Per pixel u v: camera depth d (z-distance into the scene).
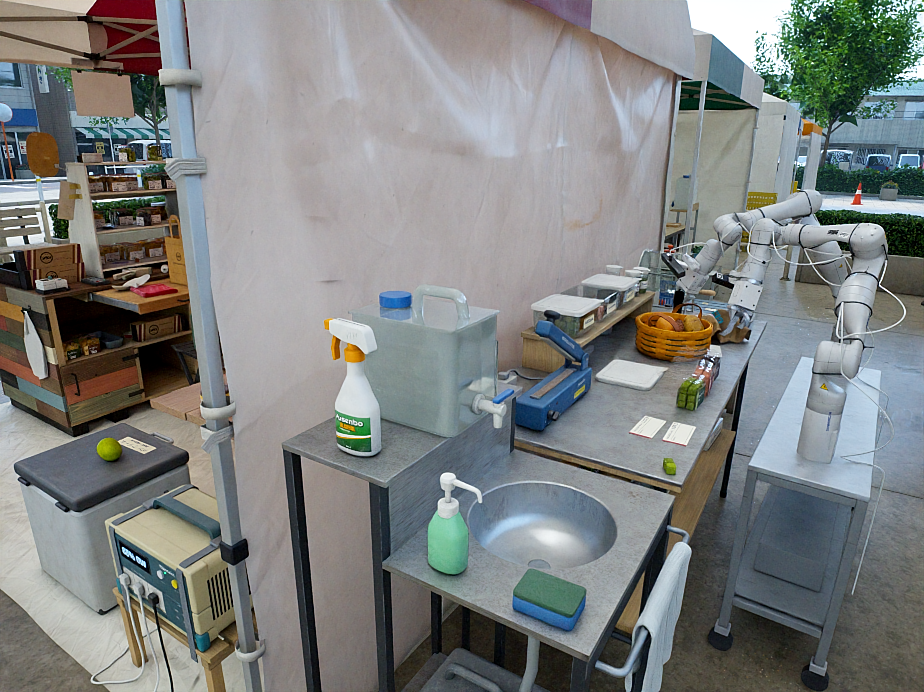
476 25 1.520
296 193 1.176
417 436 1.074
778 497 2.041
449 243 1.582
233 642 1.485
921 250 6.461
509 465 1.288
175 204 3.689
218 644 1.470
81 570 1.873
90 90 3.579
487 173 1.657
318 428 1.100
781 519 1.916
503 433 1.292
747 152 6.817
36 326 2.949
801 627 1.637
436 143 1.453
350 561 1.460
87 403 3.092
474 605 0.890
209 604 1.436
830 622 1.586
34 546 2.228
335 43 1.133
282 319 1.149
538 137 1.945
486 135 1.638
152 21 3.159
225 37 0.939
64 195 3.103
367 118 1.256
